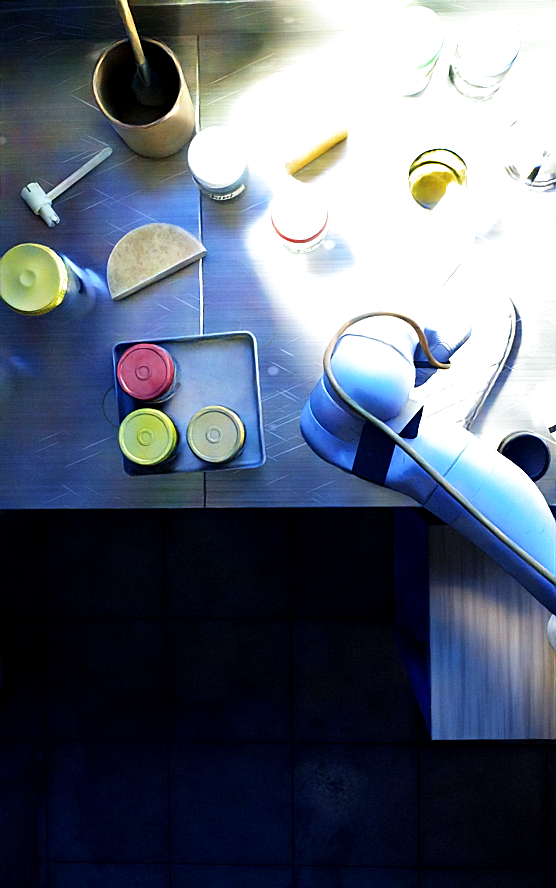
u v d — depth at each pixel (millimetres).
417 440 691
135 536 2081
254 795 2092
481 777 2061
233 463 1172
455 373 1127
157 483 1182
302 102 1105
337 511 2052
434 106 1141
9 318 1184
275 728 2082
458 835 2070
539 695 1332
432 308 1125
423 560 1895
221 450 1067
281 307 1163
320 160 1152
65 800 2119
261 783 2090
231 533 2068
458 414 1129
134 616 2089
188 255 1136
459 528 685
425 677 1551
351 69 1145
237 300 1166
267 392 1169
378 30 1140
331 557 2057
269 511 2060
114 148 1166
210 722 2090
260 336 1166
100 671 2100
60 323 1180
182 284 1169
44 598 2100
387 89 1143
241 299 1165
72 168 1170
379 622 2058
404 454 693
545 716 1332
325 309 1160
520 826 2060
